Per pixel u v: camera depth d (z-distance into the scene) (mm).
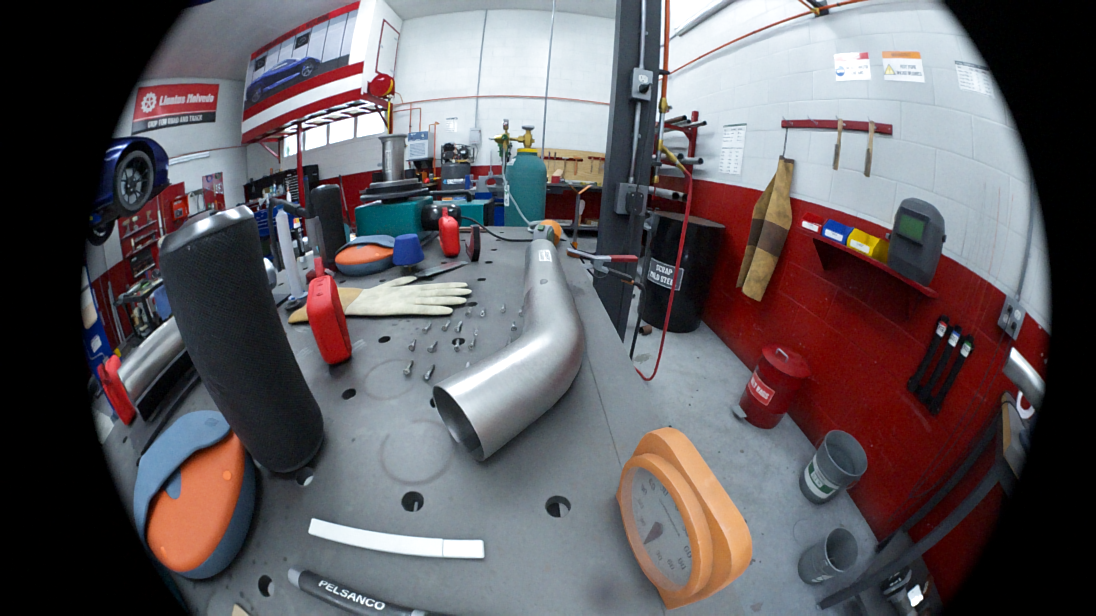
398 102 3641
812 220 1055
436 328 343
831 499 760
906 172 514
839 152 833
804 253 1240
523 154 1045
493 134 4227
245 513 72
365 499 137
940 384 403
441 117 3936
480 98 3891
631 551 132
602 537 141
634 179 954
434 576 105
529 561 124
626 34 692
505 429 177
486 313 389
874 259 667
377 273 501
